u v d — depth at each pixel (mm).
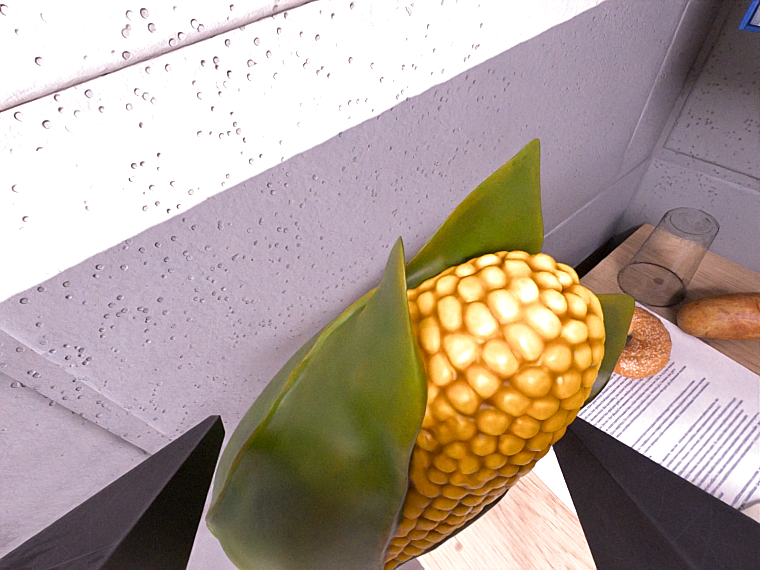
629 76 323
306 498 77
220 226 167
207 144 144
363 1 152
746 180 417
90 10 105
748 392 366
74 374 164
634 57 310
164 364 190
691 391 374
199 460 83
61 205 127
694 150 438
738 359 389
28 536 198
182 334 187
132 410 195
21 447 167
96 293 150
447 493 67
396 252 51
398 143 204
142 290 161
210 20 123
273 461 86
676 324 422
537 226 83
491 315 60
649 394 377
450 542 321
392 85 181
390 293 55
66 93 114
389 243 248
